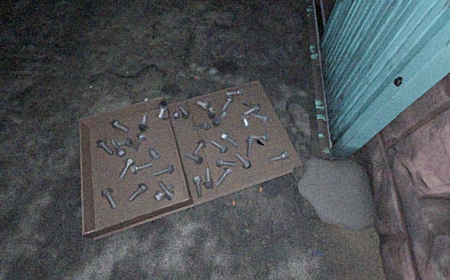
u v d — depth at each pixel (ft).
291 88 2.461
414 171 1.439
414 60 1.133
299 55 2.694
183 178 1.816
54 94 2.457
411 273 1.427
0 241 1.785
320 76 2.513
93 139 2.172
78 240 1.780
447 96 1.287
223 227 1.810
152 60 2.682
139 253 1.727
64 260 1.719
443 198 1.339
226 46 2.777
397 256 1.545
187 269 1.679
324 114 2.278
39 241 1.780
